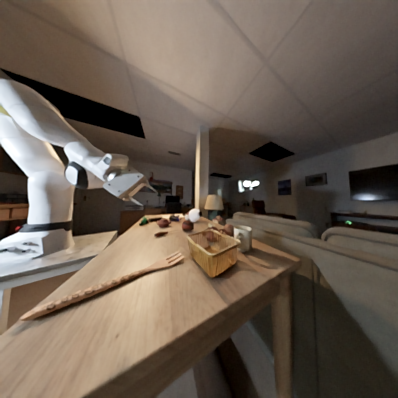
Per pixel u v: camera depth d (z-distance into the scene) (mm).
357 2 596
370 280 261
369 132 1697
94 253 413
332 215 2054
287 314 327
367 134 1747
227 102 1207
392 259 269
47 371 111
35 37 734
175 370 173
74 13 638
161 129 1676
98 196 2603
